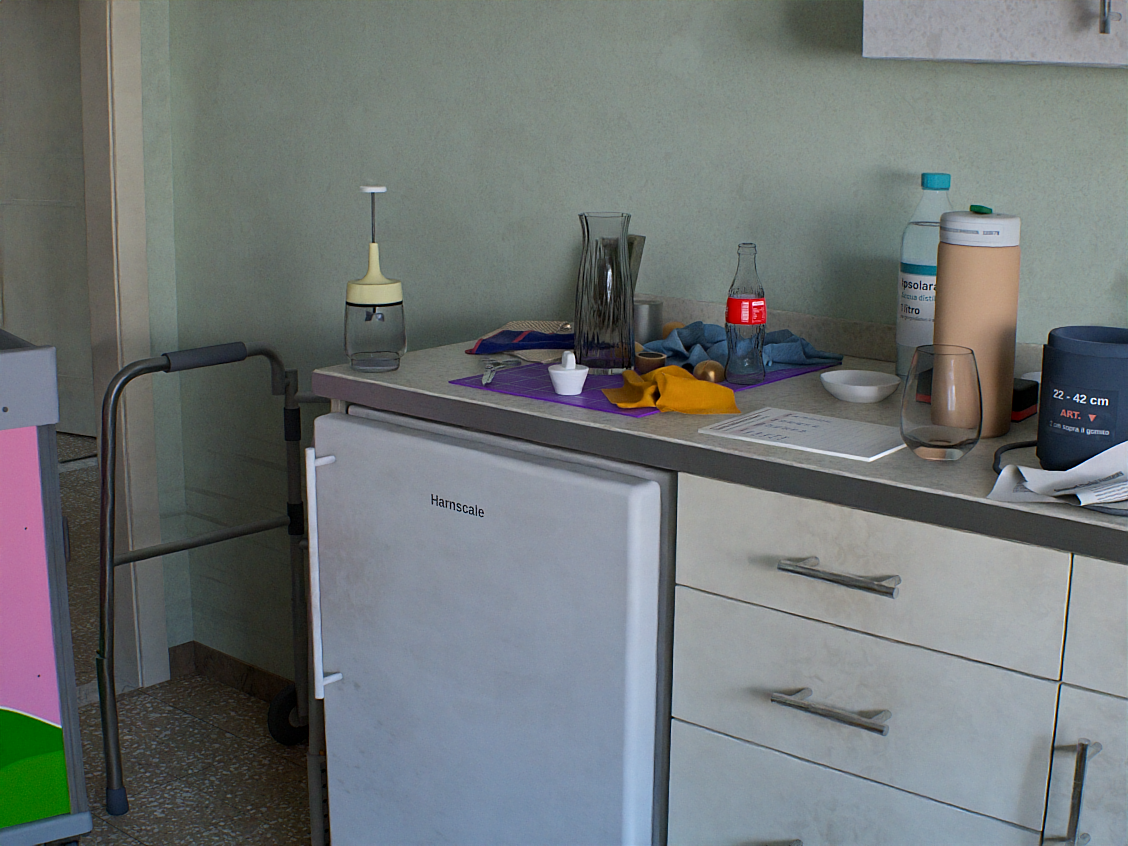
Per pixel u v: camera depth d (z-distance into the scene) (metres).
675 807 1.802
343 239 2.877
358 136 2.808
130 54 3.062
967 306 1.679
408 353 2.200
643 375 1.954
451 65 2.629
